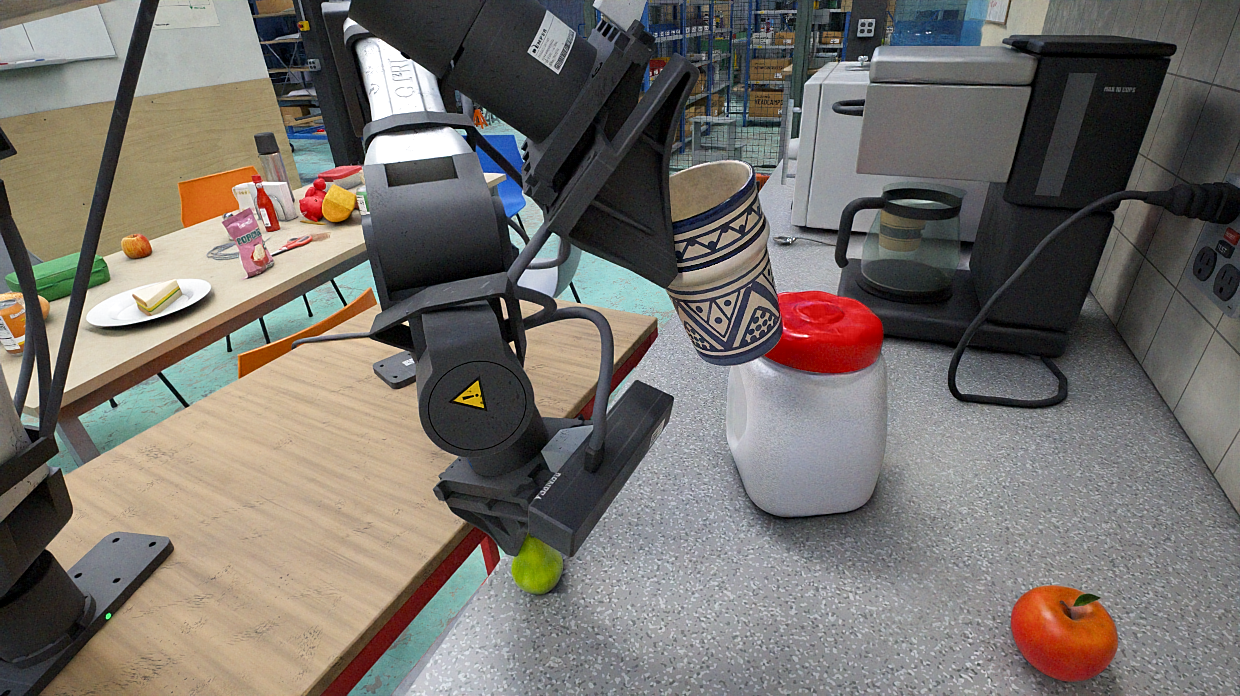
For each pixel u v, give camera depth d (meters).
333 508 0.555
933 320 0.770
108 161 0.311
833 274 1.011
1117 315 0.807
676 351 0.804
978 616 0.437
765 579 0.477
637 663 0.419
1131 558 0.474
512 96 0.277
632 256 0.322
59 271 1.501
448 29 0.255
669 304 3.017
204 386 2.501
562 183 0.305
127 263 1.734
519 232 0.660
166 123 3.581
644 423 0.364
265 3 7.983
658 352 0.804
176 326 1.332
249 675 0.410
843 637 0.429
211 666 0.417
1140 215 0.781
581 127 0.280
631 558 0.502
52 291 1.495
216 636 0.438
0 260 1.939
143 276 1.629
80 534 0.534
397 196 0.321
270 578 0.485
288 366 0.795
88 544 0.523
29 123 2.947
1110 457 0.582
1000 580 0.464
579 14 14.741
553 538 0.313
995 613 0.439
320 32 5.697
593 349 0.802
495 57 0.264
